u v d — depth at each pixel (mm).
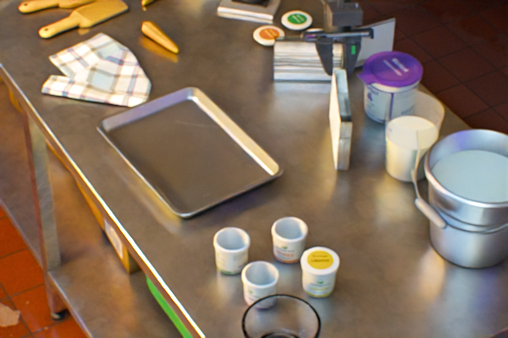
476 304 2370
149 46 2976
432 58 4420
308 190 2604
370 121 2777
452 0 4700
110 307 3242
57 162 3666
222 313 2344
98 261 3366
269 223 2528
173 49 2949
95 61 2921
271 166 2634
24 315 3483
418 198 2391
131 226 2515
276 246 2430
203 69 2911
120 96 2806
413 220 2541
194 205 2562
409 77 2712
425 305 2366
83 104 2807
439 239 2437
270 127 2756
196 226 2519
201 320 2330
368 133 2746
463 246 2399
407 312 2352
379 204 2575
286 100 2828
